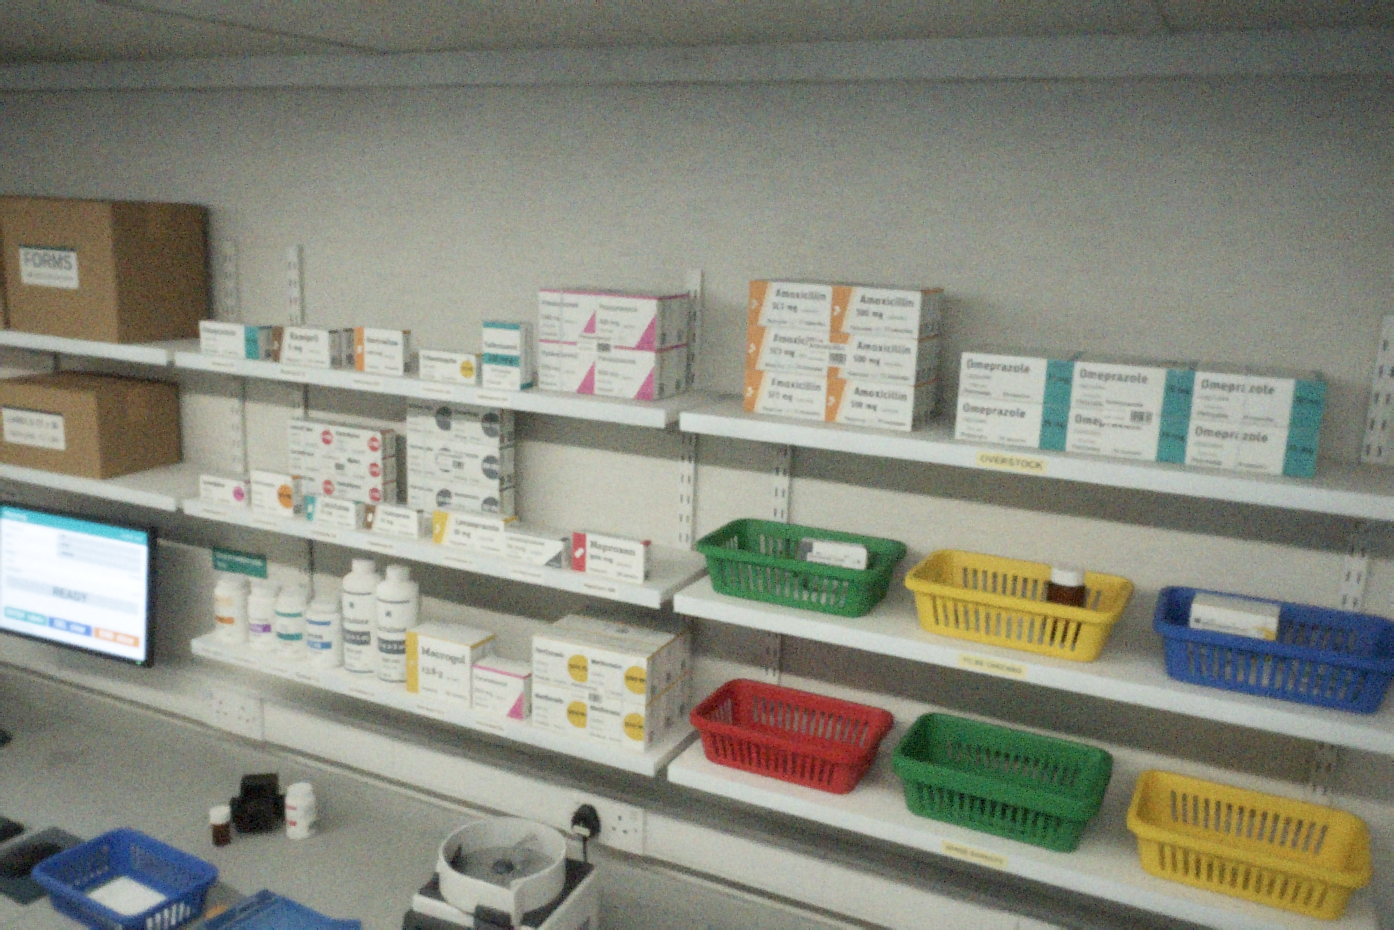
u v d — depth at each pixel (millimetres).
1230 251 1509
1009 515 1693
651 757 1781
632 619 1926
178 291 2219
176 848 2061
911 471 1745
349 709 2314
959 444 1492
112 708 2634
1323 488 1317
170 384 2358
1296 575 1541
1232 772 1619
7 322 2277
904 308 1536
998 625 1610
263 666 2101
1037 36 1518
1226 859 1451
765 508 1861
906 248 1691
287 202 2181
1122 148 1543
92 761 2518
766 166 1762
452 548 1887
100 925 1962
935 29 1501
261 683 2420
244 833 2260
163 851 2065
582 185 1904
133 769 2490
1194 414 1400
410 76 1953
